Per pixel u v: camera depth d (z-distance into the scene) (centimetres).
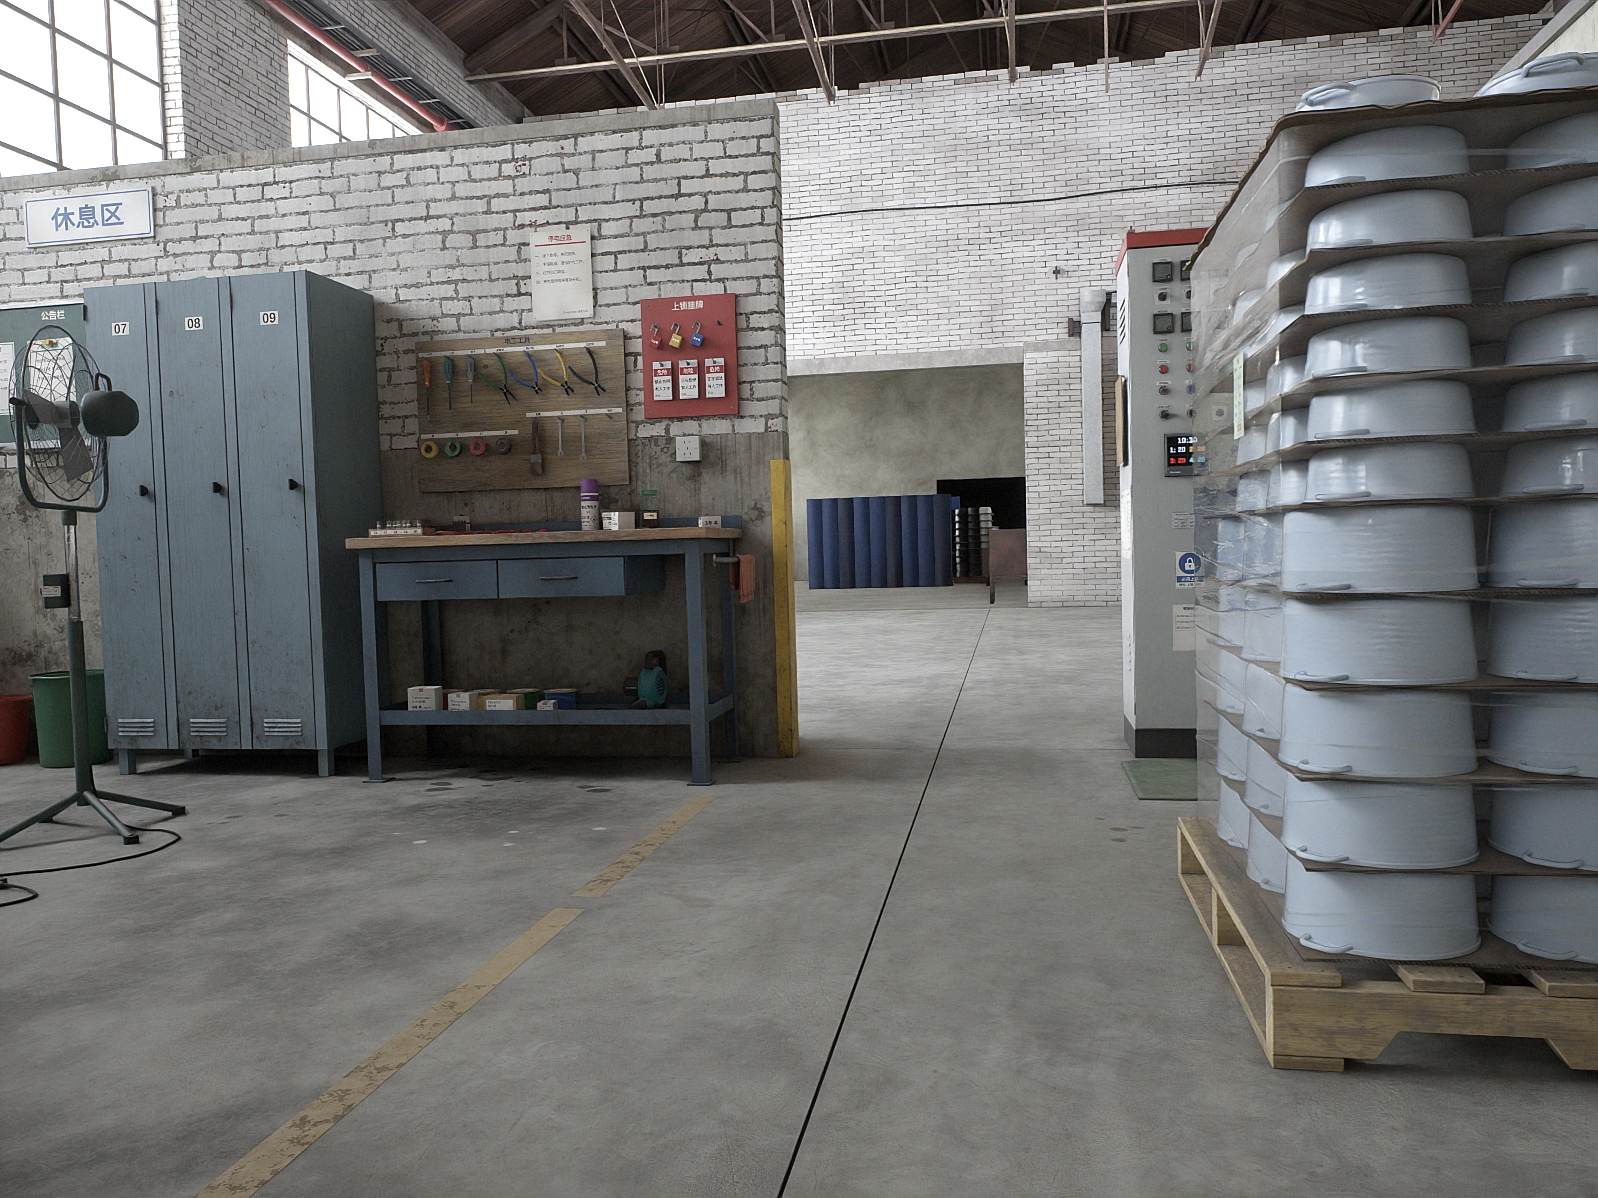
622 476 443.5
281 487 421.5
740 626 439.5
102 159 834.8
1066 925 237.5
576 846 313.6
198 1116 165.8
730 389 434.2
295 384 418.5
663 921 247.6
